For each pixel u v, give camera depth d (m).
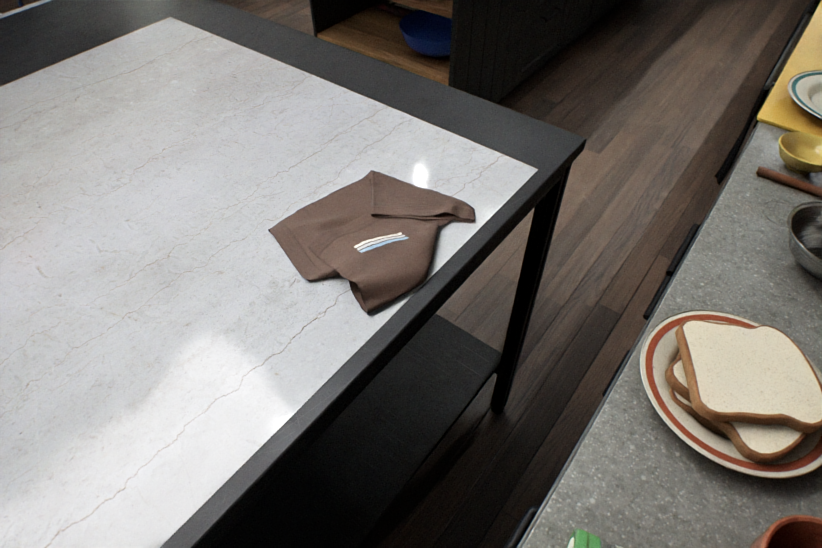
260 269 0.675
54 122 0.917
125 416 0.541
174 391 0.560
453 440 1.449
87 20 1.209
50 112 0.940
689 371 0.481
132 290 0.655
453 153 0.833
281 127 0.891
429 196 0.747
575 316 1.722
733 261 0.630
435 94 0.955
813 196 0.708
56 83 1.011
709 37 3.072
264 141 0.864
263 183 0.791
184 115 0.922
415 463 1.175
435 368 1.336
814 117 0.827
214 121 0.907
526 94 2.652
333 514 1.105
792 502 0.443
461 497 1.346
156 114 0.927
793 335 0.557
